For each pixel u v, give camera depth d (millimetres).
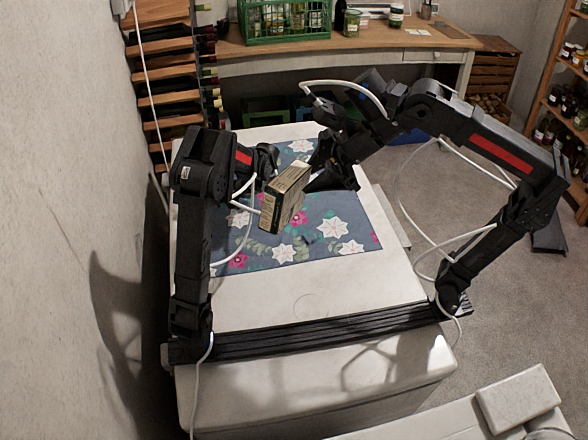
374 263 985
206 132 666
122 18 1159
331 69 2722
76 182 697
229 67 1980
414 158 2689
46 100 571
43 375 431
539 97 2435
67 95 673
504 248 656
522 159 534
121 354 784
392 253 1008
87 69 800
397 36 2101
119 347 783
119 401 691
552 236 2038
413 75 2891
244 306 894
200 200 628
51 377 451
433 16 2461
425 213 2311
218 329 849
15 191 450
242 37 2031
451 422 367
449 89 565
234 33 2090
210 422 699
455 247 2125
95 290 715
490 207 2355
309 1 1840
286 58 2017
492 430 348
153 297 1210
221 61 1945
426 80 571
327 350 818
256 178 864
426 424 367
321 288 932
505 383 382
